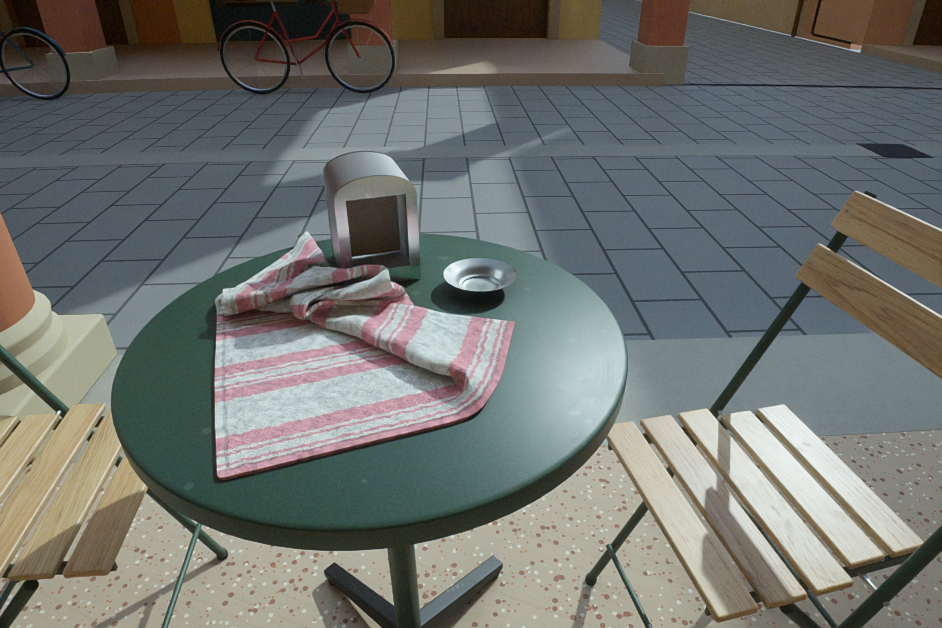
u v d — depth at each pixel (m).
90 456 0.916
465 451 0.555
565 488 1.462
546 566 1.273
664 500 0.850
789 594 0.721
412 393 0.621
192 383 0.640
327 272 0.764
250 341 0.701
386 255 0.903
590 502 1.424
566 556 1.295
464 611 1.183
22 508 0.825
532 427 0.583
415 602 1.005
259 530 0.489
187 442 0.562
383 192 0.765
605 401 0.617
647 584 1.235
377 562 1.280
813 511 0.831
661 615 1.175
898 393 1.777
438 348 0.677
